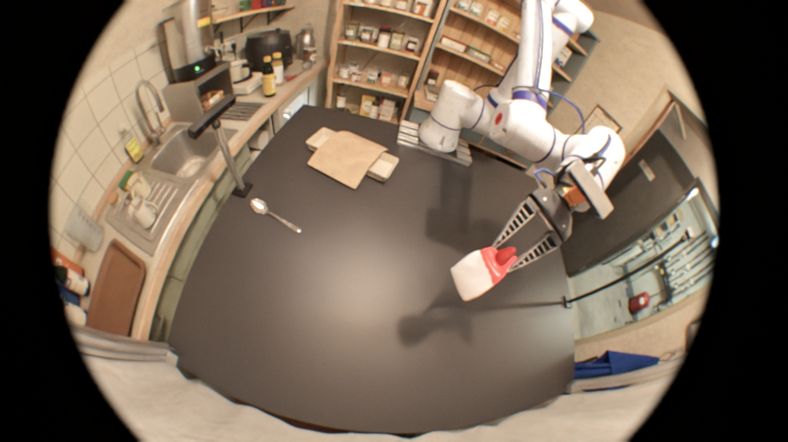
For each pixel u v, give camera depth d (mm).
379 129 948
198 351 305
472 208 794
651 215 789
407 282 567
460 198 808
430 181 820
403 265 594
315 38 1257
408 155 882
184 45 369
